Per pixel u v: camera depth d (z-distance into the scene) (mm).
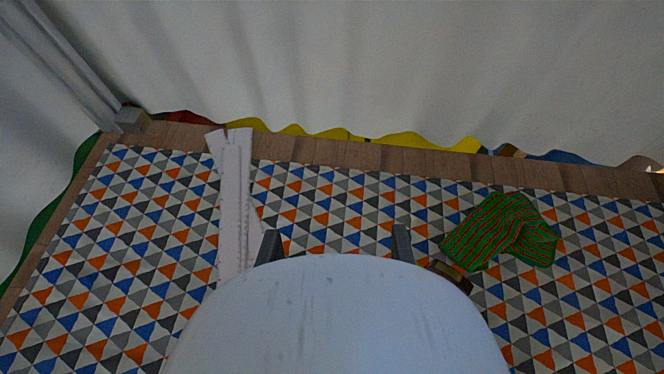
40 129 482
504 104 493
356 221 497
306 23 388
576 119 485
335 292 58
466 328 58
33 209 483
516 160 563
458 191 528
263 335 52
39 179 473
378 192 523
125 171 532
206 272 452
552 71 417
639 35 362
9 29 391
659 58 399
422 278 66
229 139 560
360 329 52
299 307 56
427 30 398
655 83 425
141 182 522
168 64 495
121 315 422
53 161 492
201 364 52
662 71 409
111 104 538
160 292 438
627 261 475
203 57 463
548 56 402
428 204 514
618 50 382
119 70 506
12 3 369
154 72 522
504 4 344
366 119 535
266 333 53
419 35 403
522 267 467
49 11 445
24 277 444
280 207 506
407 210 508
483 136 565
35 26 406
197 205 504
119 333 411
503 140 561
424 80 480
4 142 418
